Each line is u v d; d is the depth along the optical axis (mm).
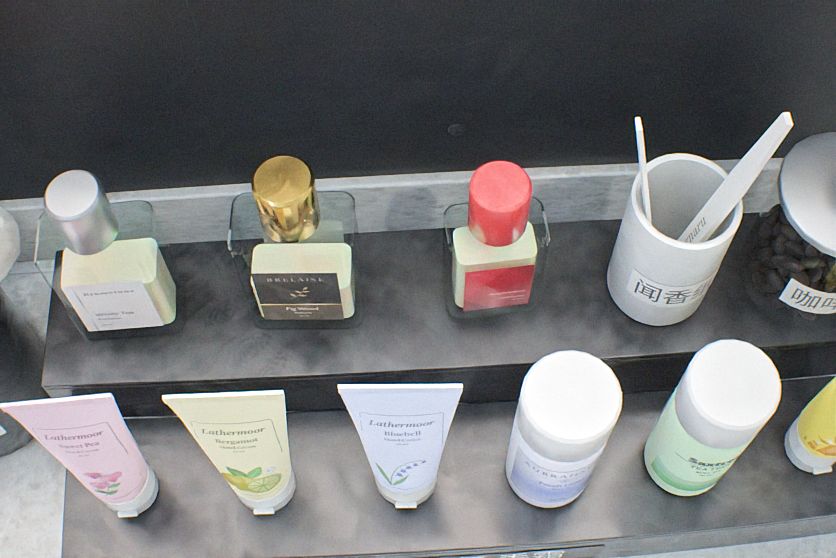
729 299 493
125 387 483
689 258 428
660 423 466
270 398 400
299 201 400
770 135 393
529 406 413
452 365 480
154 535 488
